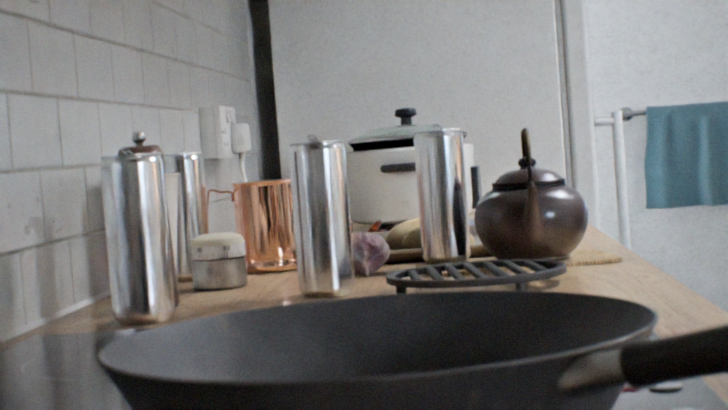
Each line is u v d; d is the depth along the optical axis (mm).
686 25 4165
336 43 2614
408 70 2606
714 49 4163
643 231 4209
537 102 2590
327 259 1267
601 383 527
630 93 4190
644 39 4178
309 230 1268
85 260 1392
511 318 748
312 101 2624
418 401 514
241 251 1436
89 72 1458
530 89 2590
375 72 2611
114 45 1573
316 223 1265
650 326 586
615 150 2620
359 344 768
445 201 1475
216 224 2135
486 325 755
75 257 1357
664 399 662
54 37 1339
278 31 2622
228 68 2352
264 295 1339
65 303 1313
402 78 2608
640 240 4211
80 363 932
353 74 2615
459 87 2600
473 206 2267
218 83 2243
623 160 2619
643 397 670
